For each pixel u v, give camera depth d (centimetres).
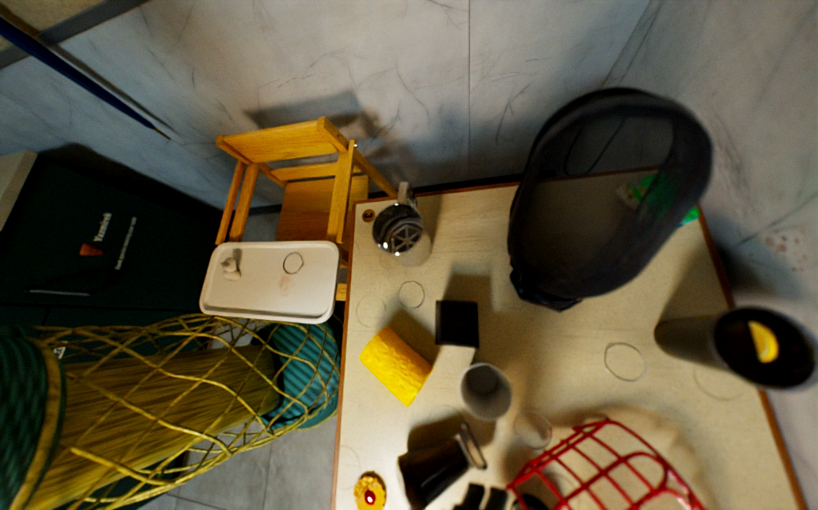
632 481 39.1
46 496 49.7
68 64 70.5
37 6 60.1
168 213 135.6
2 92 83.7
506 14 60.0
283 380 115.1
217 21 62.5
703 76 46.0
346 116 91.0
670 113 27.2
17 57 71.4
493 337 49.8
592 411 42.7
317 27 63.4
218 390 87.4
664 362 41.9
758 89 37.8
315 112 89.5
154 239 128.7
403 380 44.4
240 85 79.6
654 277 45.4
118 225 115.6
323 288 63.3
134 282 120.0
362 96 82.8
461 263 55.5
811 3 31.7
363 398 53.2
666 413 40.2
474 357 49.7
